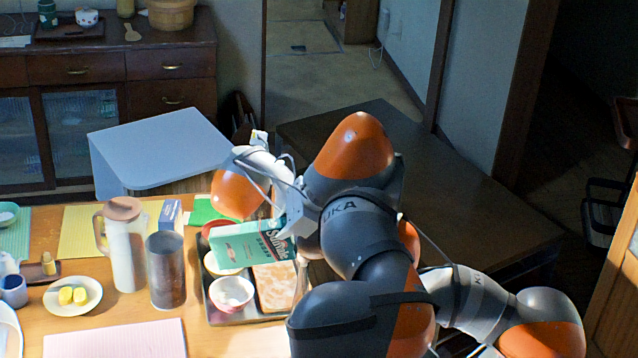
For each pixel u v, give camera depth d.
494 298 1.550
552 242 2.713
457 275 1.552
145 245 1.840
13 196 3.305
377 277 1.134
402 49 4.630
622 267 2.467
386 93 4.549
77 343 1.793
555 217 3.558
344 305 1.062
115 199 1.871
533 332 1.530
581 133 4.284
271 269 2.045
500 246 2.636
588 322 2.679
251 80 3.717
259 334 1.864
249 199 1.651
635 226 2.371
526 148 4.096
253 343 1.837
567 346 1.531
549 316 1.558
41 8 3.013
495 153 3.431
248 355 1.803
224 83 3.691
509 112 3.289
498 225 2.742
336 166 1.367
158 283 1.857
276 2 5.748
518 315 1.542
